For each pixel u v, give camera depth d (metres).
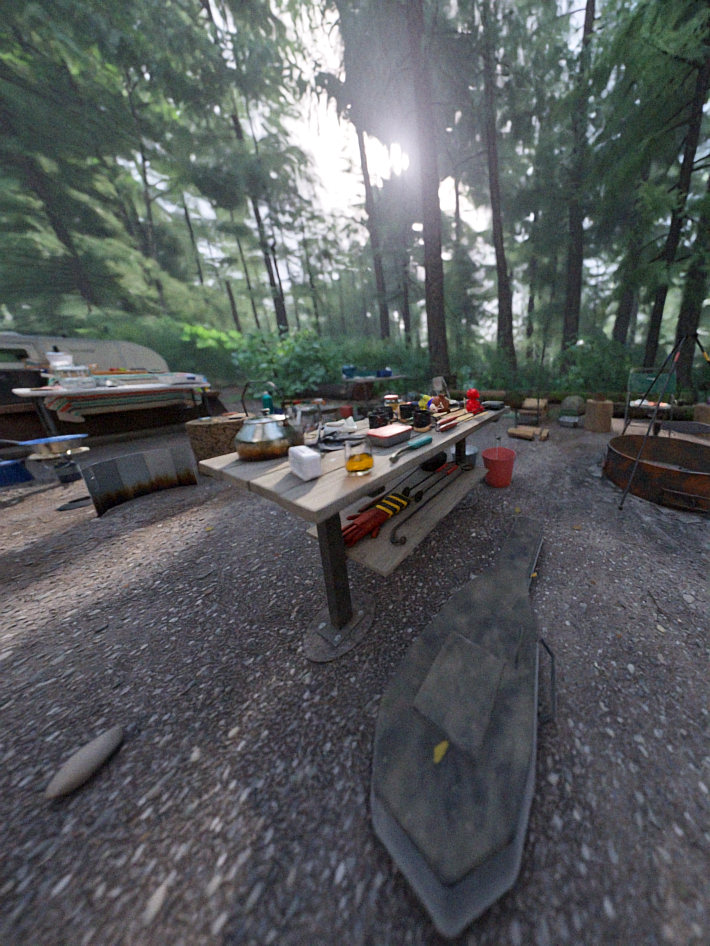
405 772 0.589
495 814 0.540
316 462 0.691
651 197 5.099
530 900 0.540
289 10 13.137
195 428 2.274
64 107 10.884
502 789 0.566
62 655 0.995
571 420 4.012
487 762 0.598
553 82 9.895
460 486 1.452
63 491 2.196
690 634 0.975
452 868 0.495
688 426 2.438
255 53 11.339
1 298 10.334
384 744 0.627
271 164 13.203
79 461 2.859
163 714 0.813
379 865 0.571
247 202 14.021
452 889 0.487
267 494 0.660
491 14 8.527
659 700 0.796
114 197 13.180
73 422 3.373
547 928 0.522
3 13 11.230
